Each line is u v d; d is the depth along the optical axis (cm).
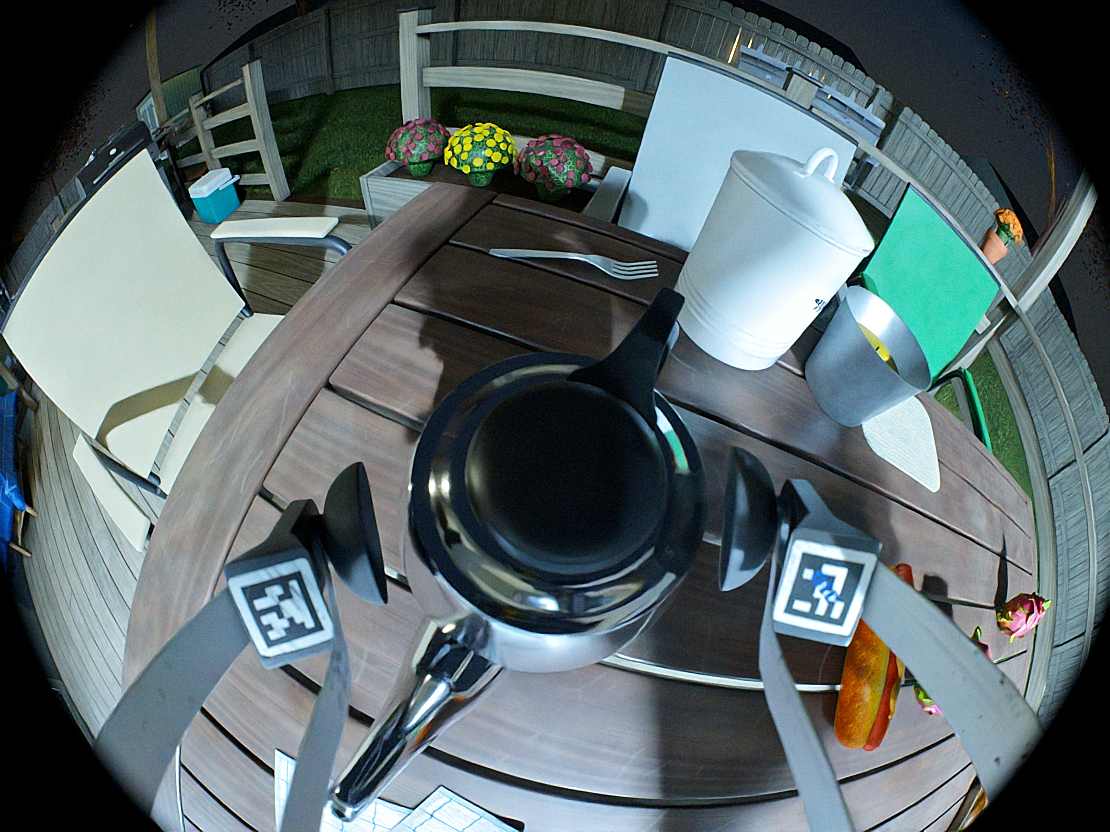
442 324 27.3
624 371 10.5
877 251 66.5
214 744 8.2
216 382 55.5
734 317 25.1
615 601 7.9
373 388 23.7
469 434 9.2
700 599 19.7
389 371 24.6
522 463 8.3
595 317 29.7
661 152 66.1
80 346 19.8
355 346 25.2
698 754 14.4
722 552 10.2
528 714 15.3
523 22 65.3
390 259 30.6
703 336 28.5
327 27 229.4
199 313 50.4
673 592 9.0
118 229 22.3
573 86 87.1
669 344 13.5
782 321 23.4
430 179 106.3
